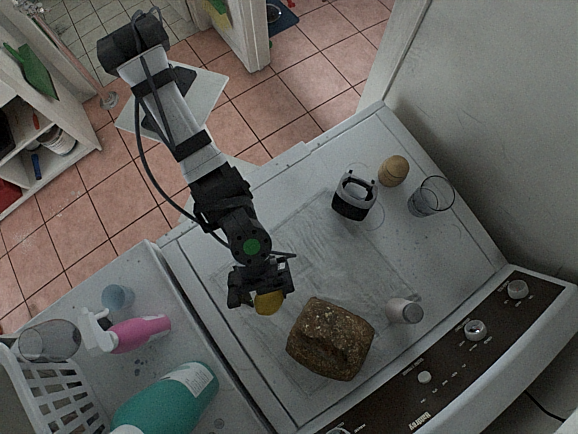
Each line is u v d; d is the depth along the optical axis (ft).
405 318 1.847
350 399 2.026
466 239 2.309
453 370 1.770
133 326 1.709
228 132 5.769
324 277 2.228
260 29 5.122
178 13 6.478
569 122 1.429
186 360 2.107
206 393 1.750
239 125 5.804
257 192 2.372
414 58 2.238
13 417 1.713
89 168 5.589
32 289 5.042
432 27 1.898
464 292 2.217
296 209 2.341
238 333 2.139
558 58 1.286
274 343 2.122
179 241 2.282
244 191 1.517
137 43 1.160
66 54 4.360
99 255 5.217
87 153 5.414
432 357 1.952
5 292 5.008
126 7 6.560
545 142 1.648
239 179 1.499
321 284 2.218
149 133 2.428
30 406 1.296
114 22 6.447
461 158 2.449
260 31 5.167
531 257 2.289
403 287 2.219
